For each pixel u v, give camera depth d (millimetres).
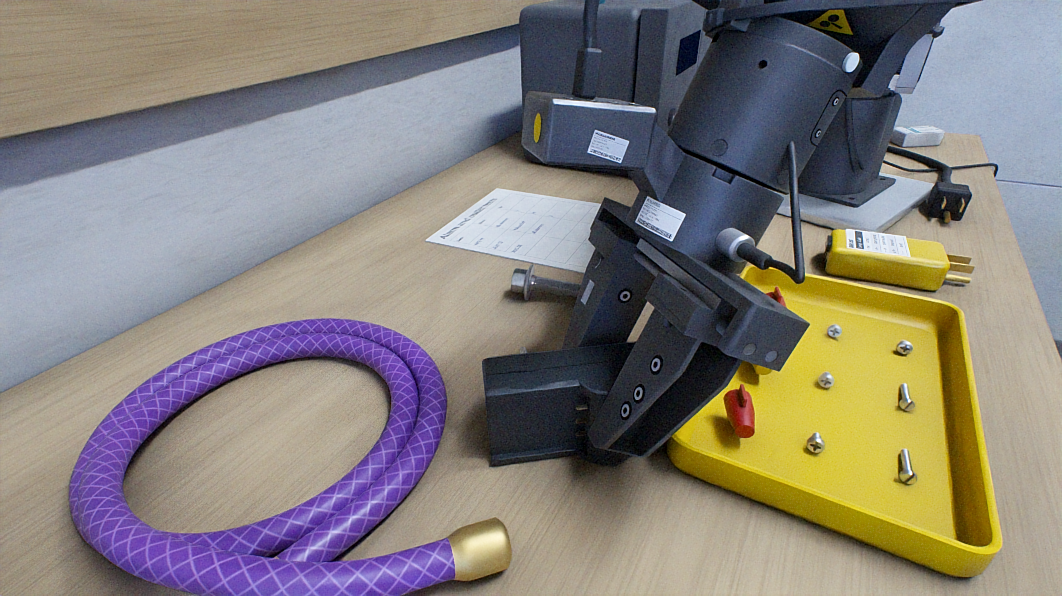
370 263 472
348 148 535
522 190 605
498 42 709
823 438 289
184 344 380
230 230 450
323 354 357
